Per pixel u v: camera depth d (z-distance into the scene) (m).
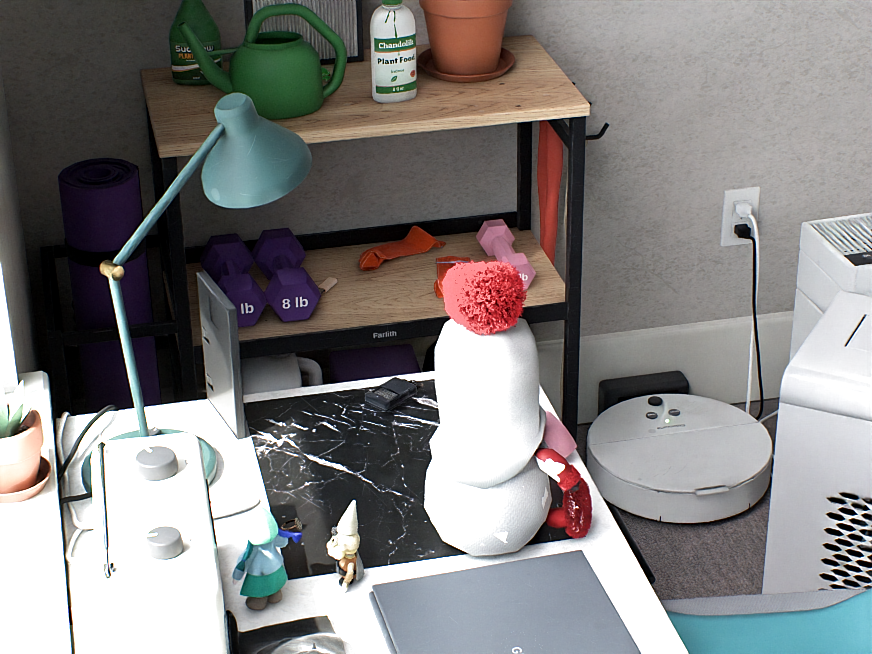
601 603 1.773
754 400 3.598
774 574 2.932
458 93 2.864
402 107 2.815
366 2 3.032
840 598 2.267
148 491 1.730
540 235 3.232
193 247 3.144
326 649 1.699
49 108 2.995
